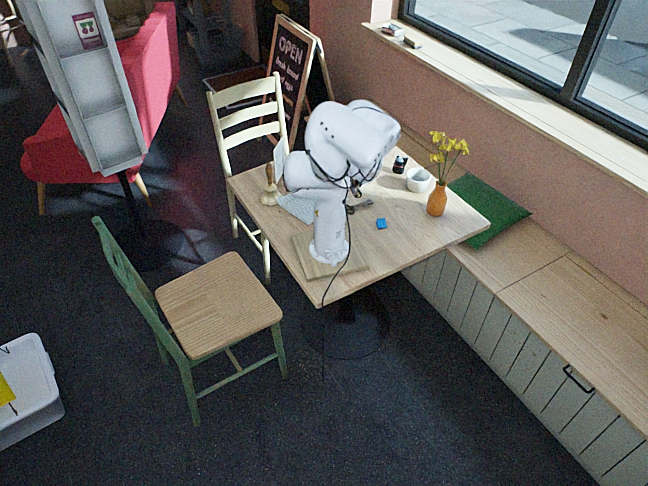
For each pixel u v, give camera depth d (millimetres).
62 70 1722
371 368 2043
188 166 3088
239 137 2232
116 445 1794
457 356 2088
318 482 1707
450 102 2263
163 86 3049
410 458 1771
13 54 4336
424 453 1785
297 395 1950
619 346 1606
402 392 1963
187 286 1779
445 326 2203
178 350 1499
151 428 1843
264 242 2176
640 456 1462
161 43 2905
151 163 3109
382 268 1464
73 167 2516
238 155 3183
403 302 2302
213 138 3330
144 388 1964
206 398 1936
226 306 1714
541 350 1690
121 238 2578
